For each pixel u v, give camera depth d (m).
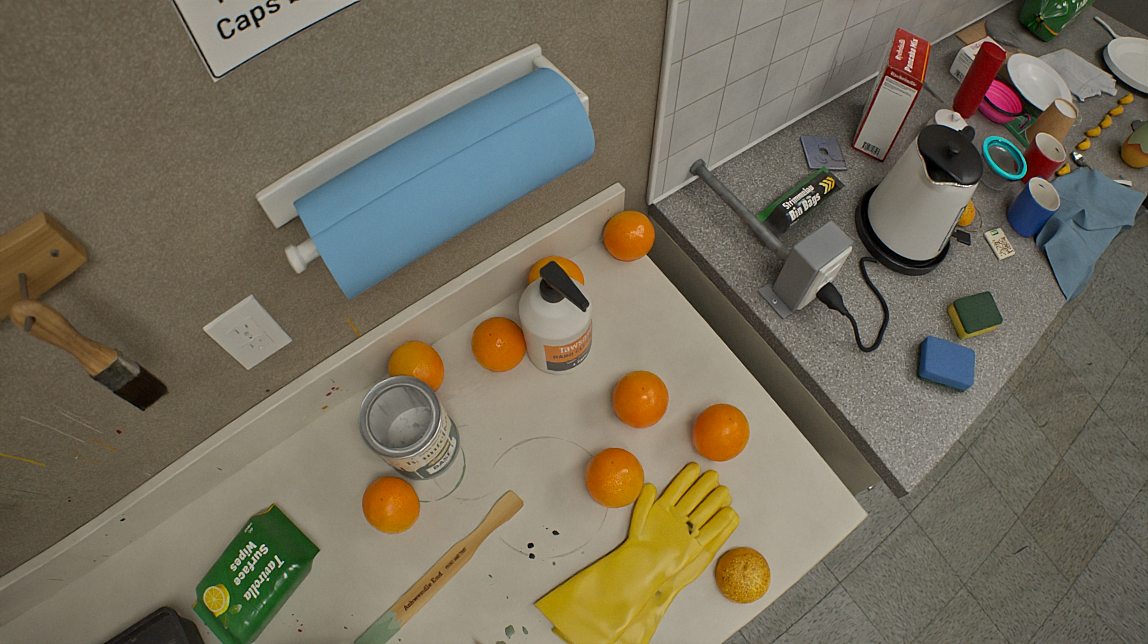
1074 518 1.619
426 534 0.817
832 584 1.592
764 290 0.973
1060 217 1.026
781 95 1.032
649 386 0.825
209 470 0.796
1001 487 1.685
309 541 0.786
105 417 0.604
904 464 0.849
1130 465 1.687
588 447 0.872
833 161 1.088
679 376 0.916
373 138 0.580
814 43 0.956
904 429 0.872
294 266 0.530
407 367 0.843
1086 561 1.555
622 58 0.731
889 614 1.540
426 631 0.758
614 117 0.818
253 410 0.789
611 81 0.754
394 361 0.854
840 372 0.915
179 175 0.470
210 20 0.385
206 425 0.752
